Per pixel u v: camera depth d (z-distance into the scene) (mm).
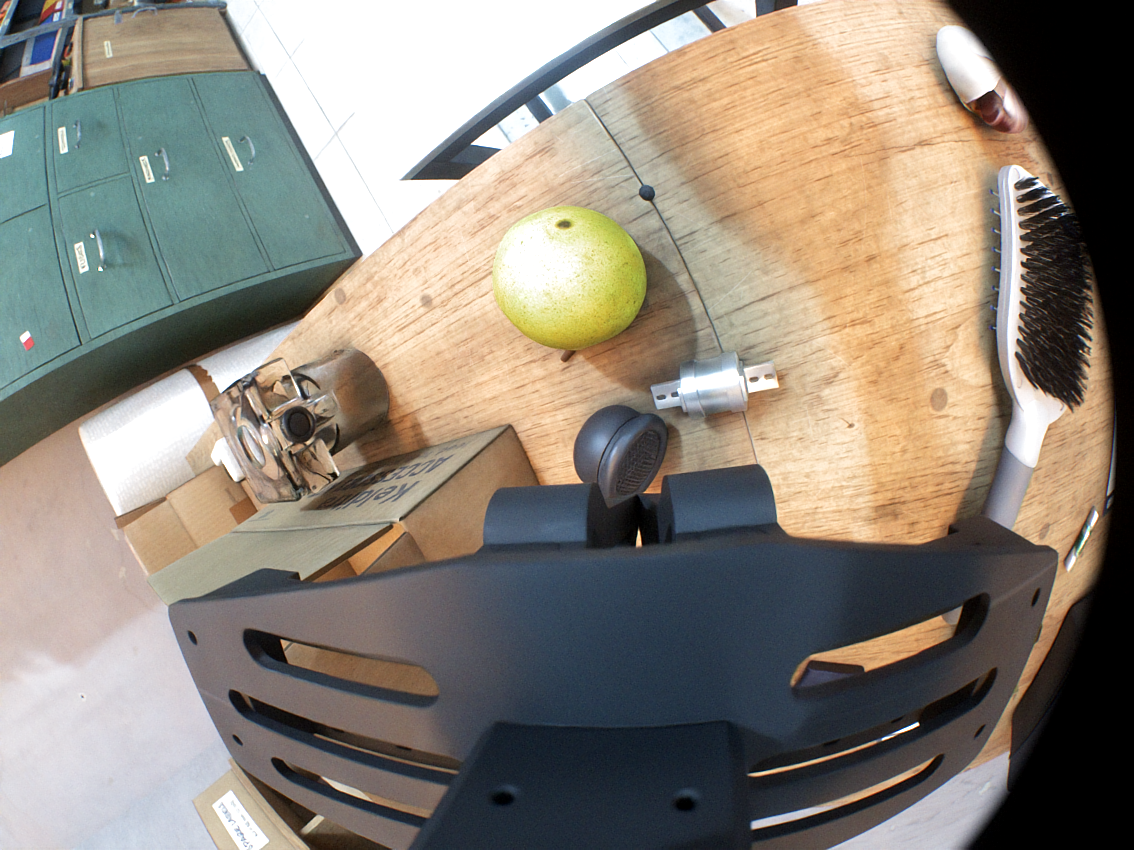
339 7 305
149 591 1115
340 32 325
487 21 256
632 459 220
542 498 82
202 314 1067
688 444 229
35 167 603
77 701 796
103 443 854
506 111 332
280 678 54
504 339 270
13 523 812
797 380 176
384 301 311
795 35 85
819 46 81
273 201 1198
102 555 1030
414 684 194
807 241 143
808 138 116
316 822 481
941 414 121
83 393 926
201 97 1027
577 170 194
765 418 195
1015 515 67
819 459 182
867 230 119
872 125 88
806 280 152
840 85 87
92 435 846
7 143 497
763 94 118
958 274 88
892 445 149
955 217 76
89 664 881
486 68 285
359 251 1422
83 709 800
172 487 1037
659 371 222
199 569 286
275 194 1207
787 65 100
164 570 348
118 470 871
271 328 1651
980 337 89
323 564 190
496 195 227
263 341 1280
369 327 332
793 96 108
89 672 870
